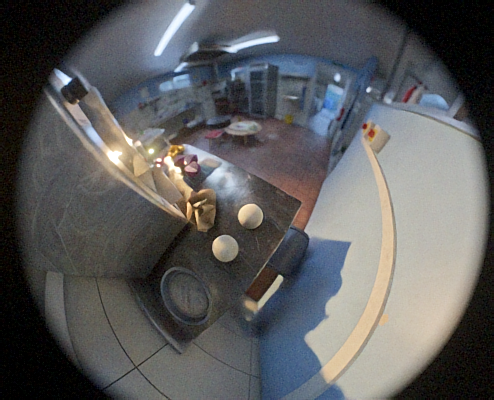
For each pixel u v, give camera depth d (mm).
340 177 740
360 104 573
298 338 143
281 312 359
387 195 153
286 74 1312
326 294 233
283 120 2629
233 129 1663
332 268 309
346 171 642
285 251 544
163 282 192
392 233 100
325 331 105
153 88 836
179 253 267
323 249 478
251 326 348
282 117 2608
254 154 1690
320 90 2781
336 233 441
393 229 102
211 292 216
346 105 1126
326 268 347
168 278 212
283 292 528
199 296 196
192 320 150
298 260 586
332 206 671
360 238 247
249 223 272
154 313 115
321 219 765
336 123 1698
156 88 899
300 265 615
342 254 303
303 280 447
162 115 1416
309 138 2046
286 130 2210
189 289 206
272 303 516
